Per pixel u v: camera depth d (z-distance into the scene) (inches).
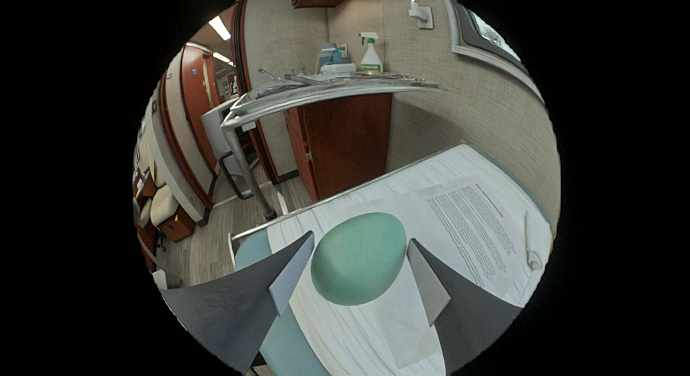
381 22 17.81
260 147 46.28
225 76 214.31
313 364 3.00
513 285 3.45
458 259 5.72
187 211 36.54
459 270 5.32
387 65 23.65
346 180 34.77
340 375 2.55
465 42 9.16
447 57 13.31
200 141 50.32
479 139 15.33
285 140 50.48
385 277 3.10
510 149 11.30
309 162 28.41
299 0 15.52
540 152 6.64
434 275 2.18
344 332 4.12
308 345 3.69
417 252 3.15
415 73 19.65
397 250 3.46
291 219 8.23
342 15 23.77
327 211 8.39
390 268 3.18
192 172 39.51
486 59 7.72
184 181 35.01
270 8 18.49
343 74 17.82
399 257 3.45
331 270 3.10
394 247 3.44
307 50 34.70
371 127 29.32
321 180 31.32
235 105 6.54
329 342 3.79
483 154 12.66
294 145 38.36
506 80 7.55
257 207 50.39
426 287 2.31
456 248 6.16
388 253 3.29
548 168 5.59
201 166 50.89
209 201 49.40
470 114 15.07
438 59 14.73
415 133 25.96
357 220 3.96
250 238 7.44
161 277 14.39
